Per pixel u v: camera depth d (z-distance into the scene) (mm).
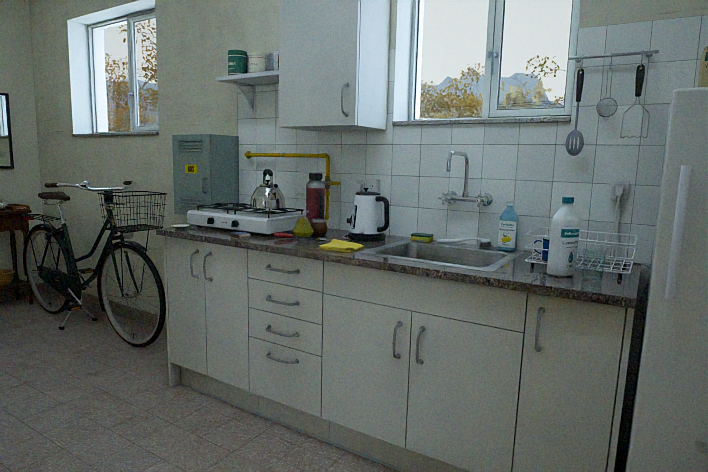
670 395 1296
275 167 2777
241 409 2417
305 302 2035
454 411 1724
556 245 1579
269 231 2279
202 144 2751
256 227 2291
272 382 2196
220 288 2308
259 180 2853
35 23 3998
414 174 2316
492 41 2202
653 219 1811
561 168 1964
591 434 1482
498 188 2110
